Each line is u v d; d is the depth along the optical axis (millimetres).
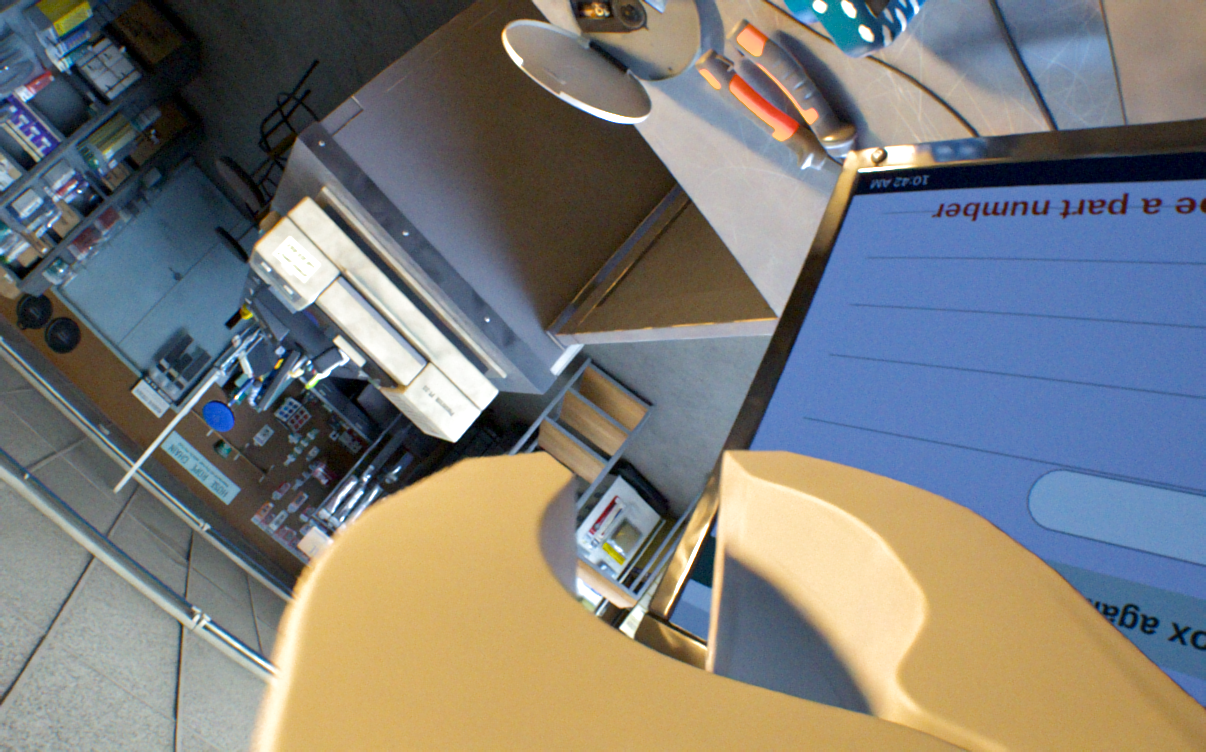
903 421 285
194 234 6698
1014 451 242
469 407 1452
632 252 1504
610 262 1528
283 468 7192
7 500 2621
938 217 323
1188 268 218
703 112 549
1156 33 269
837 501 80
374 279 1340
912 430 280
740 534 101
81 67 3454
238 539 6499
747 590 99
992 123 387
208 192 6756
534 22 518
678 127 582
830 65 435
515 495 85
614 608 5450
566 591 58
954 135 414
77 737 1667
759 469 101
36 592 2186
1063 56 322
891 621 62
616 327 1245
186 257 6662
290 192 1481
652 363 3484
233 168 2929
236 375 6892
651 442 4425
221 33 3535
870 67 416
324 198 1315
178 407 6550
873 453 288
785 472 98
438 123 1326
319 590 57
